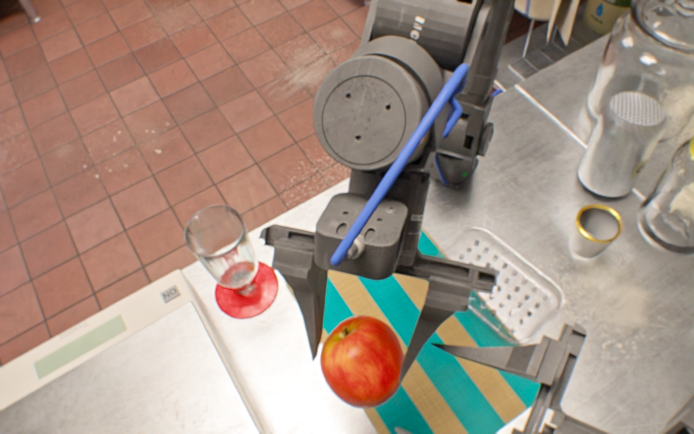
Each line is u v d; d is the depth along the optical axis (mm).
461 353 400
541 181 715
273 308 640
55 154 1948
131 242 1746
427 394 577
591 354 596
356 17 2257
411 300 632
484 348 394
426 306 368
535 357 365
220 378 530
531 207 696
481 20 347
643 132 607
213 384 527
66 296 1656
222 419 510
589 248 619
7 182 1893
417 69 307
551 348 369
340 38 2196
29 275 1700
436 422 562
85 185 1870
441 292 381
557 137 752
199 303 591
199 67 2144
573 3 1166
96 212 1810
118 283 1672
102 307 1633
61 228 1784
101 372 538
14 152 1963
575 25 1845
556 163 729
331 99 307
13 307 1642
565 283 640
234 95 2058
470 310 623
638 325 610
